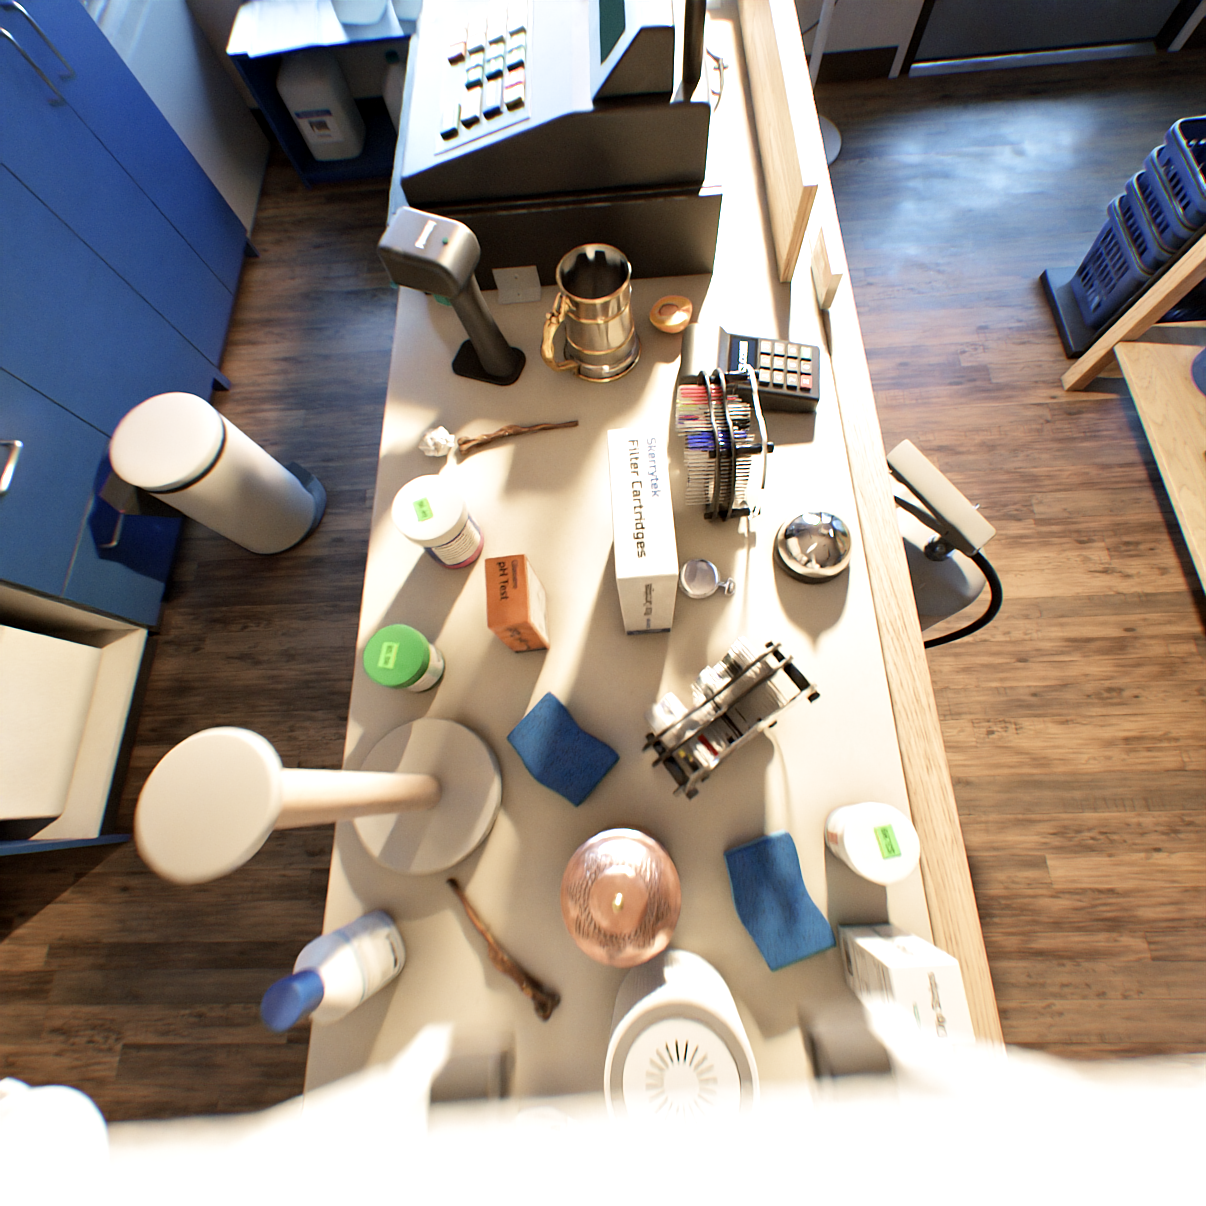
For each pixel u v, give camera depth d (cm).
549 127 60.6
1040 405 167.8
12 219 123.5
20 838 137.7
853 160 203.6
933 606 90.2
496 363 70.9
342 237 208.9
